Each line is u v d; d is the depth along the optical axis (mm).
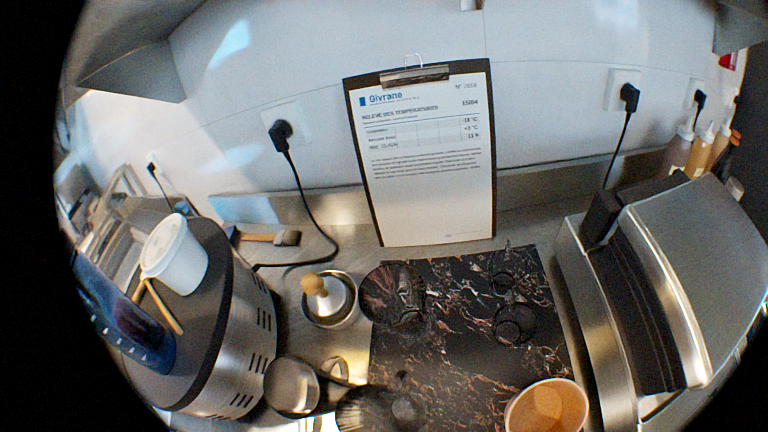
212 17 238
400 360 240
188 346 96
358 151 363
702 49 236
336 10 270
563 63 314
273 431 102
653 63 289
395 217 399
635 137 390
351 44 301
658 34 253
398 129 349
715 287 57
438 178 373
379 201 390
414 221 401
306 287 264
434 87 328
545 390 161
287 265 385
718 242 84
